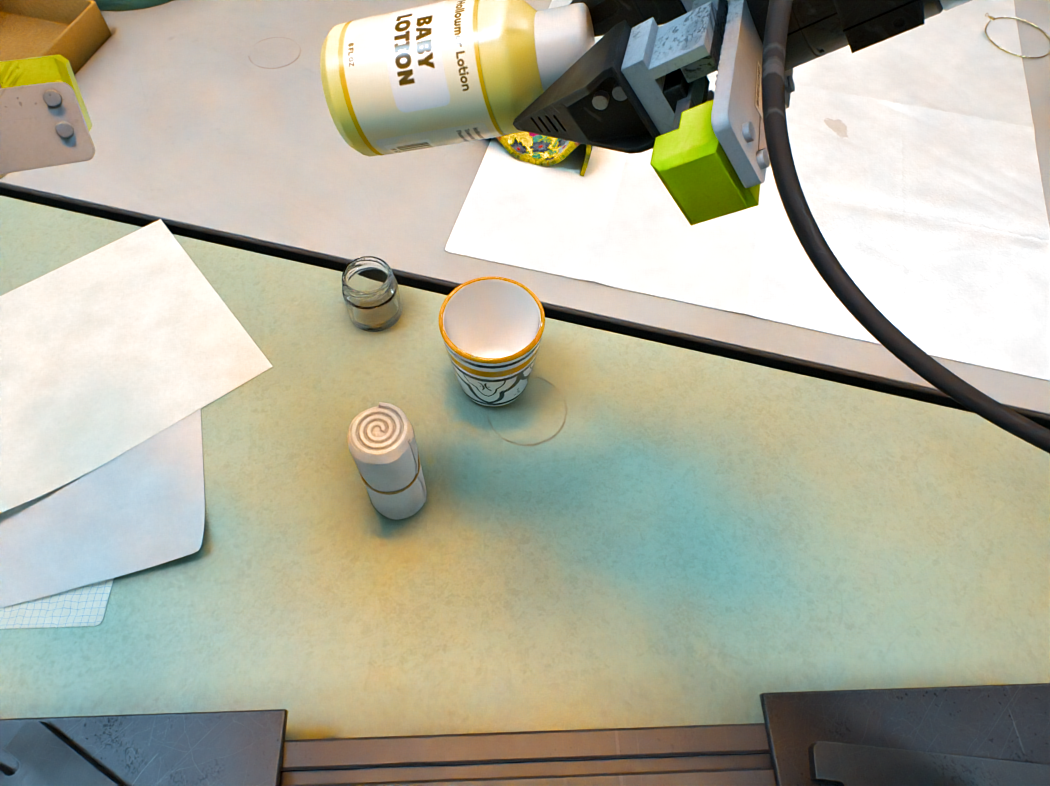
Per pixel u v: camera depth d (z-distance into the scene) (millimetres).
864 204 717
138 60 809
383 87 283
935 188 730
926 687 442
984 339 635
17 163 265
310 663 485
